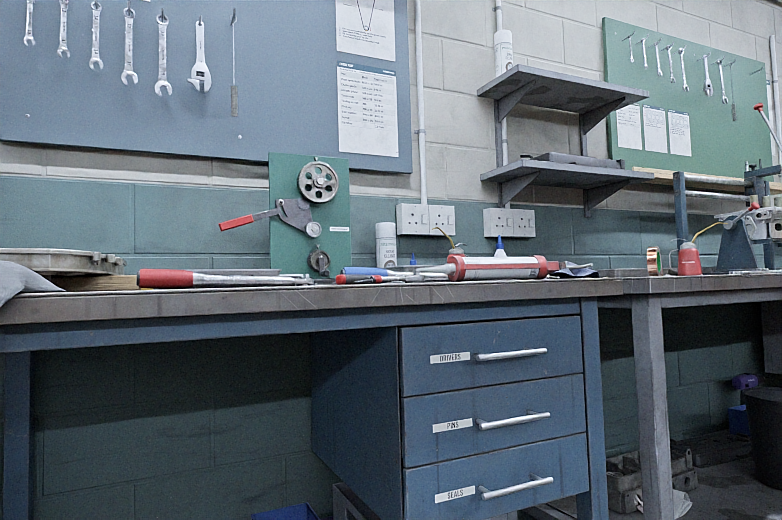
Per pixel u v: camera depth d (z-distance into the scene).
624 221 2.182
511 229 1.855
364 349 1.090
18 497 1.153
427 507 0.933
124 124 1.333
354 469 1.146
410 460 0.924
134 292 0.712
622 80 2.191
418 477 0.929
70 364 1.272
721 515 1.497
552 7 2.081
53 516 1.236
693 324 2.336
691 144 2.370
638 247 2.209
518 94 1.800
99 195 1.325
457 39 1.860
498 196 1.886
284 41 1.538
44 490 1.232
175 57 1.399
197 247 1.422
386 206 1.688
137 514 1.314
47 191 1.276
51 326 0.704
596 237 2.103
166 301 0.730
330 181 1.451
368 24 1.665
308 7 1.580
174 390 1.372
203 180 1.440
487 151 1.888
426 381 0.949
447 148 1.809
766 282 1.384
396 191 1.709
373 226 1.663
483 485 0.989
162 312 0.726
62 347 0.708
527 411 1.045
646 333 1.233
